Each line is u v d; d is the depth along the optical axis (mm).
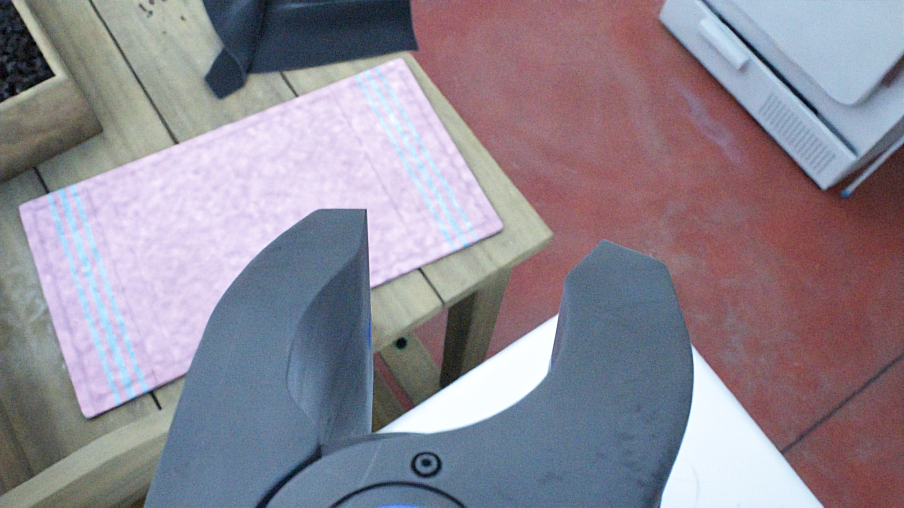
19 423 607
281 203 692
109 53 759
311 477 111
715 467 626
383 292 666
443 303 672
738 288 1623
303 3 791
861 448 1492
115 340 633
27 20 667
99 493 542
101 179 695
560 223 1669
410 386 1263
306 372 145
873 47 1385
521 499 109
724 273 1636
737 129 1792
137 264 662
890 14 1320
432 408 637
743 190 1724
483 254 685
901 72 1372
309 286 147
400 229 687
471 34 1874
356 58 766
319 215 177
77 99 670
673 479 620
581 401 124
